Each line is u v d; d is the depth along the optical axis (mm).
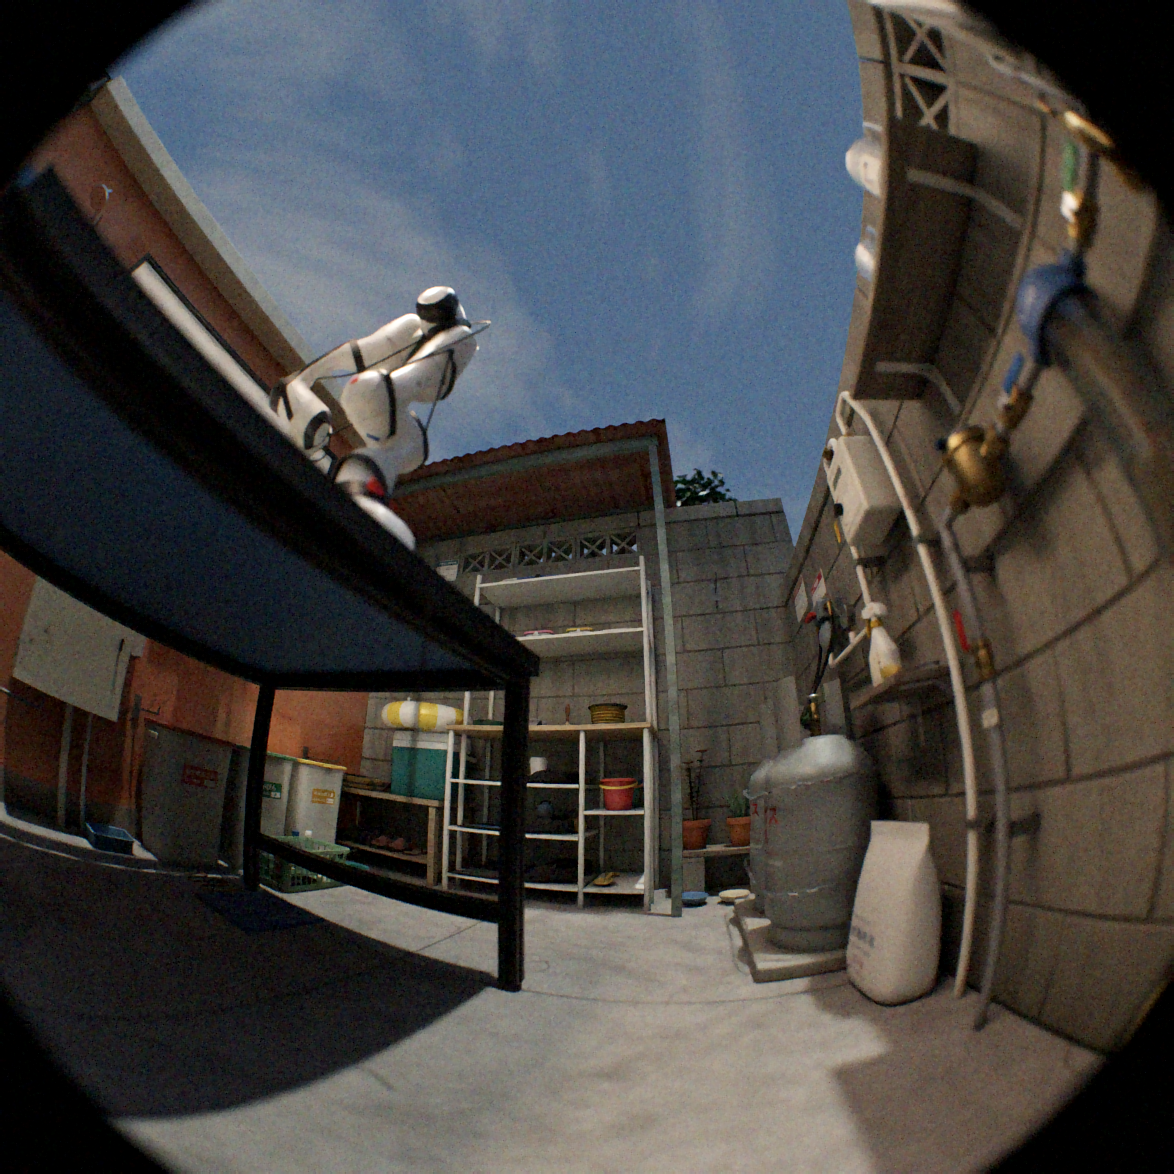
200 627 900
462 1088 344
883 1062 266
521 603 2594
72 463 306
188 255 1132
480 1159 188
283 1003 441
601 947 1052
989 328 385
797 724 1030
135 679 1131
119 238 673
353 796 2217
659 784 2042
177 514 453
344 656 1041
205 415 285
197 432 307
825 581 1532
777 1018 516
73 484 342
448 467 2534
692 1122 263
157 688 1236
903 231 372
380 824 2289
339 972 655
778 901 852
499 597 2522
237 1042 262
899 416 771
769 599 2279
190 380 256
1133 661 199
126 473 356
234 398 310
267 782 1423
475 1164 177
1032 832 349
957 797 607
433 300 828
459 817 1900
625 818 2011
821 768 906
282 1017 393
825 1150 132
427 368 812
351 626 836
